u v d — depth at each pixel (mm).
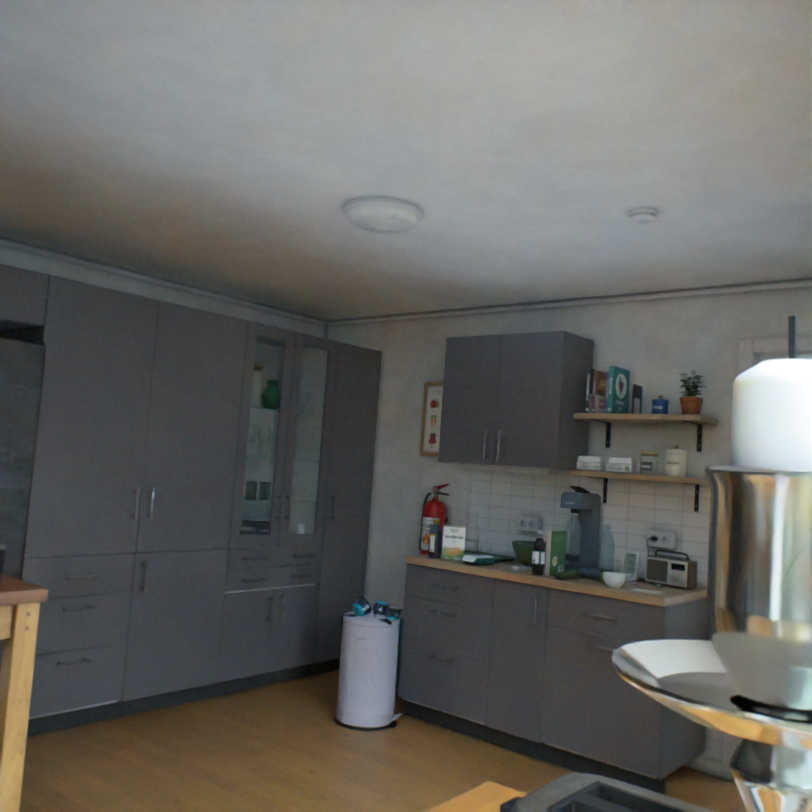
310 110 2401
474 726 4263
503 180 2866
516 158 2657
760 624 140
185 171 3003
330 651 5282
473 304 5051
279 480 4934
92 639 4000
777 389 145
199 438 4481
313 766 3704
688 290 4259
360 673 4280
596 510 4376
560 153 2590
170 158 2879
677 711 139
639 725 3630
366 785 3529
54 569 3848
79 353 3938
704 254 3607
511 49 1975
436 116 2381
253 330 4770
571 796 814
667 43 1899
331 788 3470
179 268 4621
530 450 4401
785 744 127
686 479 3937
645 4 1750
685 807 809
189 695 4522
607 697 3739
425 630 4447
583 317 4670
